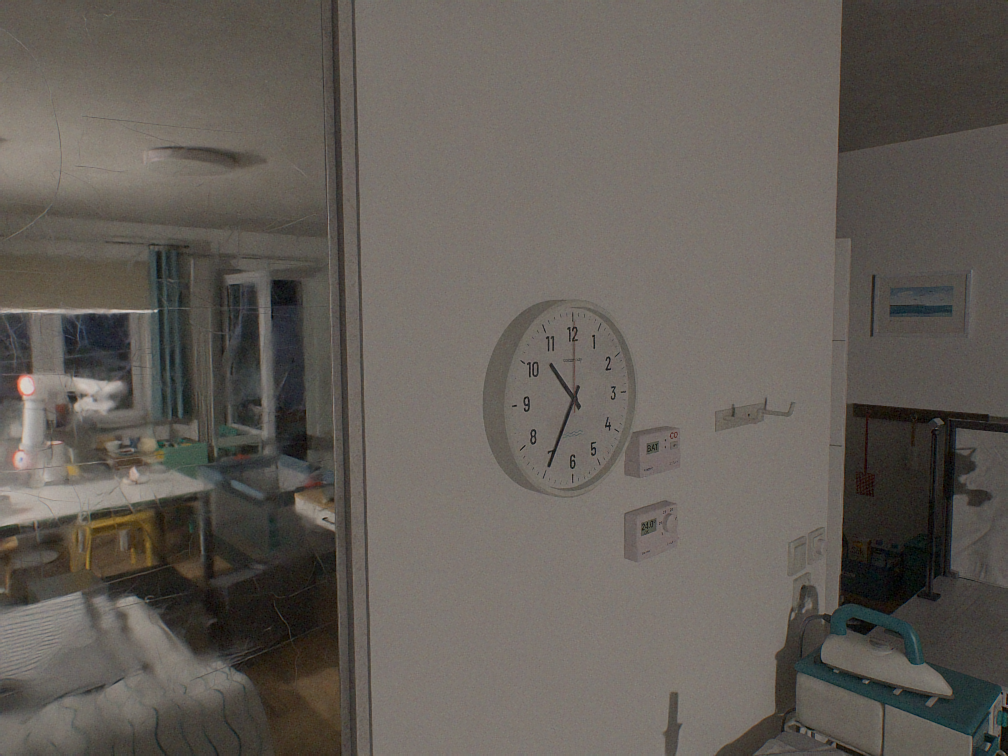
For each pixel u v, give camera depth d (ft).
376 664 2.849
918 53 7.371
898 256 11.292
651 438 3.885
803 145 5.199
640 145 3.860
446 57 2.930
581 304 3.348
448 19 2.927
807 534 5.601
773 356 5.050
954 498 8.798
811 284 5.414
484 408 3.159
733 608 4.842
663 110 3.988
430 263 2.929
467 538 3.148
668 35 3.983
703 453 4.471
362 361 2.740
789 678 5.513
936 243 10.876
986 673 6.450
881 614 4.861
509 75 3.175
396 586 2.897
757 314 4.857
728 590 4.782
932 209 10.890
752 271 4.778
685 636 4.438
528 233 3.309
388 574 2.866
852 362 11.926
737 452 4.767
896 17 6.472
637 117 3.829
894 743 4.589
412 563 2.946
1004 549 8.437
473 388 3.126
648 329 3.999
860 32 6.809
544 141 3.350
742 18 4.519
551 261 3.426
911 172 11.080
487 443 3.201
